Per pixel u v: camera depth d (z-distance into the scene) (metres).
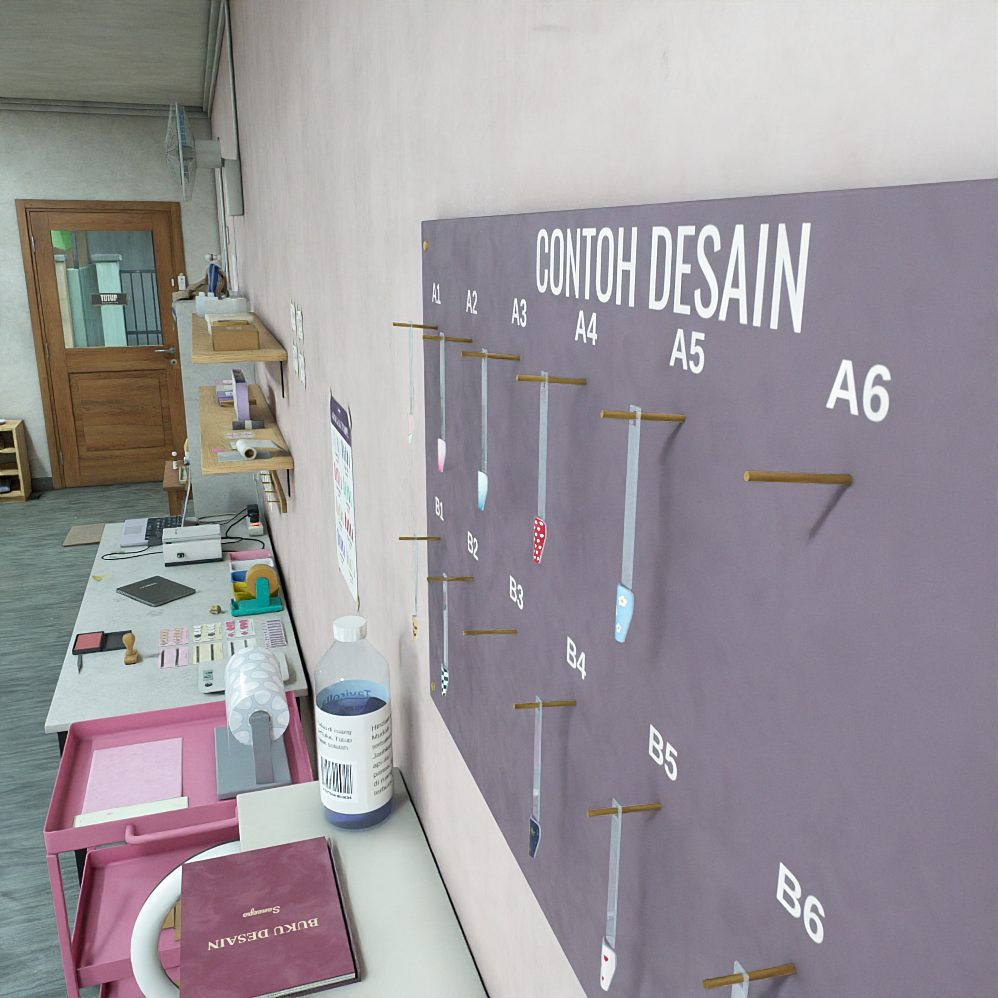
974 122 0.234
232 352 2.166
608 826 0.471
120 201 6.461
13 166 6.211
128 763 1.973
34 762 3.280
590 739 0.485
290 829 1.019
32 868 2.729
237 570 2.937
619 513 0.427
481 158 0.627
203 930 0.852
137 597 2.786
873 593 0.265
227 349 2.195
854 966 0.287
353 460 1.305
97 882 2.087
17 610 4.615
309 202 1.544
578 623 0.488
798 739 0.306
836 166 0.285
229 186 3.388
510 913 0.712
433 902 0.908
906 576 0.251
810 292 0.281
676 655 0.384
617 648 0.442
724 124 0.342
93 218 6.446
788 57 0.303
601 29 0.435
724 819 0.357
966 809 0.238
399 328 0.931
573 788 0.516
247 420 2.617
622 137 0.423
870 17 0.266
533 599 0.555
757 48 0.319
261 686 1.859
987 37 0.228
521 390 0.545
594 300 0.434
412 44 0.784
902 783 0.260
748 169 0.330
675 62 0.372
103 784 1.896
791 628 0.305
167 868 2.134
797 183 0.304
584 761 0.496
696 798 0.378
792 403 0.294
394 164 0.890
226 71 3.838
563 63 0.481
